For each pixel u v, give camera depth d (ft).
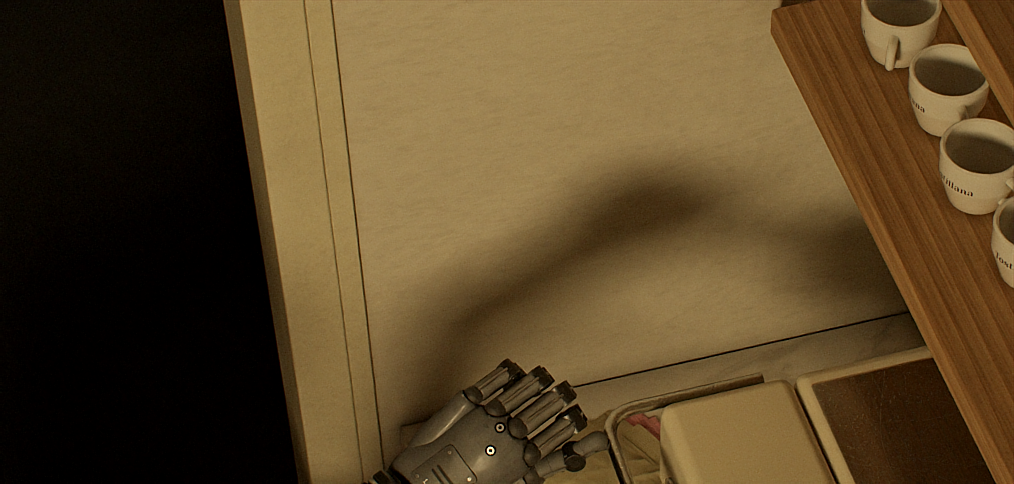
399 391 7.527
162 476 11.179
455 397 5.922
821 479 6.130
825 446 6.222
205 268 12.055
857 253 7.673
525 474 5.953
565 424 5.958
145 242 12.176
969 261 6.059
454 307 7.321
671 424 6.263
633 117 6.955
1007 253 5.874
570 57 6.718
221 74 13.006
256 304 11.891
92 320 11.826
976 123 6.149
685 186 7.225
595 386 7.732
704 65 6.886
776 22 6.678
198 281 11.996
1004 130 6.132
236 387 11.536
